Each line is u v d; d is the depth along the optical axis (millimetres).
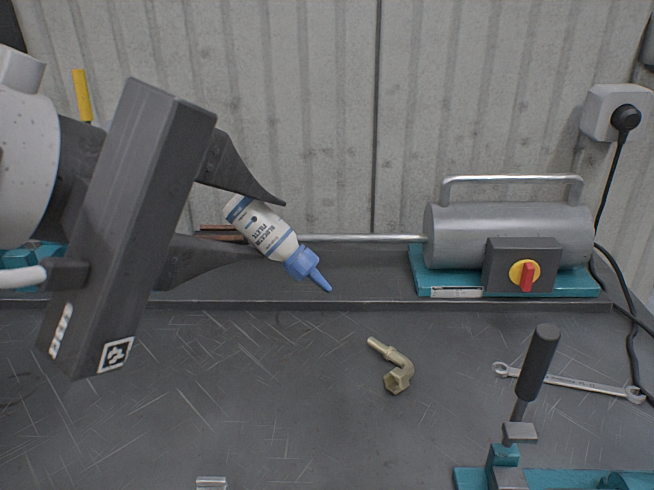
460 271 780
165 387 624
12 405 602
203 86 837
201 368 653
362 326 725
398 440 546
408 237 771
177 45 805
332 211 949
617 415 571
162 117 178
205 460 528
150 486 503
